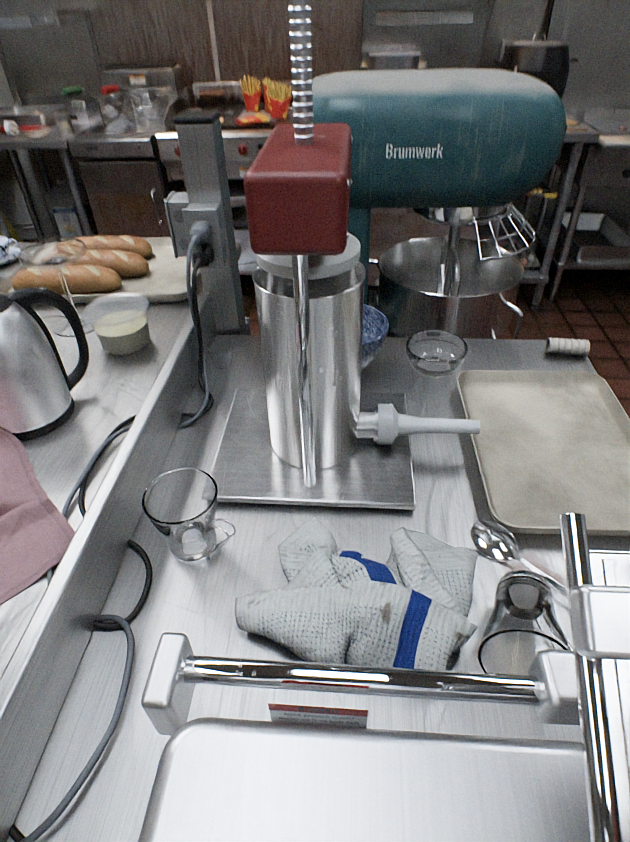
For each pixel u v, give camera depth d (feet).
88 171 8.391
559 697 1.251
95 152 8.099
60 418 2.706
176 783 1.127
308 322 1.770
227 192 3.012
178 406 2.686
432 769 1.134
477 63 8.731
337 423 2.217
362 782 1.119
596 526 2.129
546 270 9.001
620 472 2.354
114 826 1.410
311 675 1.355
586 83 9.095
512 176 3.066
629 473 2.348
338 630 1.695
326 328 1.901
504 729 1.568
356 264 2.038
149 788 1.477
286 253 1.581
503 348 3.178
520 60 7.927
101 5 8.903
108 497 1.945
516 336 3.713
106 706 1.652
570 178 8.031
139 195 8.579
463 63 8.747
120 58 9.391
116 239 4.272
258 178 1.447
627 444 2.475
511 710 1.609
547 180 9.944
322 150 1.608
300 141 1.661
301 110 1.604
